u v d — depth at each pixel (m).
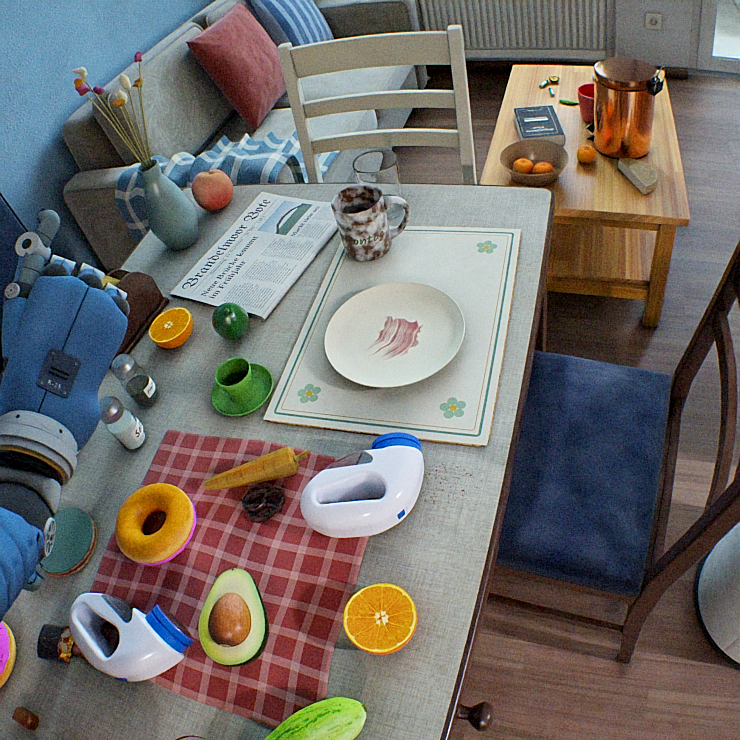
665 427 0.970
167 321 0.906
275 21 2.120
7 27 1.457
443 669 0.542
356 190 0.923
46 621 0.647
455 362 0.778
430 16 2.679
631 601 0.865
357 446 0.731
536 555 0.870
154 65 1.749
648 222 1.386
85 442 0.555
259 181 1.487
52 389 0.525
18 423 0.489
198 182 1.086
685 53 2.504
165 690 0.573
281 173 1.520
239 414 0.786
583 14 2.439
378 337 0.825
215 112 2.005
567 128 1.683
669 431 1.001
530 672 1.160
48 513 0.481
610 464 0.939
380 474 0.630
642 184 1.411
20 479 0.487
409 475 0.629
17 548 0.407
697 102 2.440
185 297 0.979
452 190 1.030
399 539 0.642
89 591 0.666
